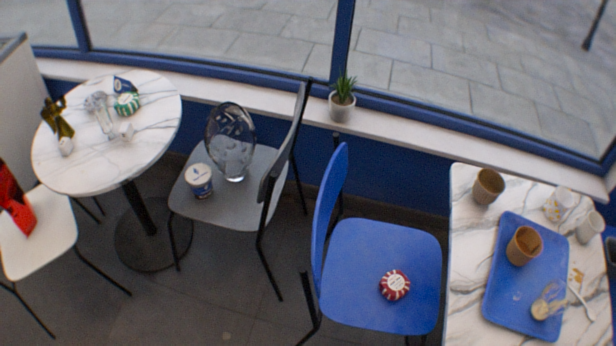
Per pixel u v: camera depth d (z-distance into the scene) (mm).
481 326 802
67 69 1651
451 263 911
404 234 1287
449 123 1479
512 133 1444
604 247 1119
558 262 912
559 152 1409
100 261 1597
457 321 812
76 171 1011
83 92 1244
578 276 884
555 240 955
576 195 1079
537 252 878
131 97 1166
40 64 1693
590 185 1371
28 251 1107
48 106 997
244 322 1500
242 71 1564
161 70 1640
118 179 1005
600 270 894
